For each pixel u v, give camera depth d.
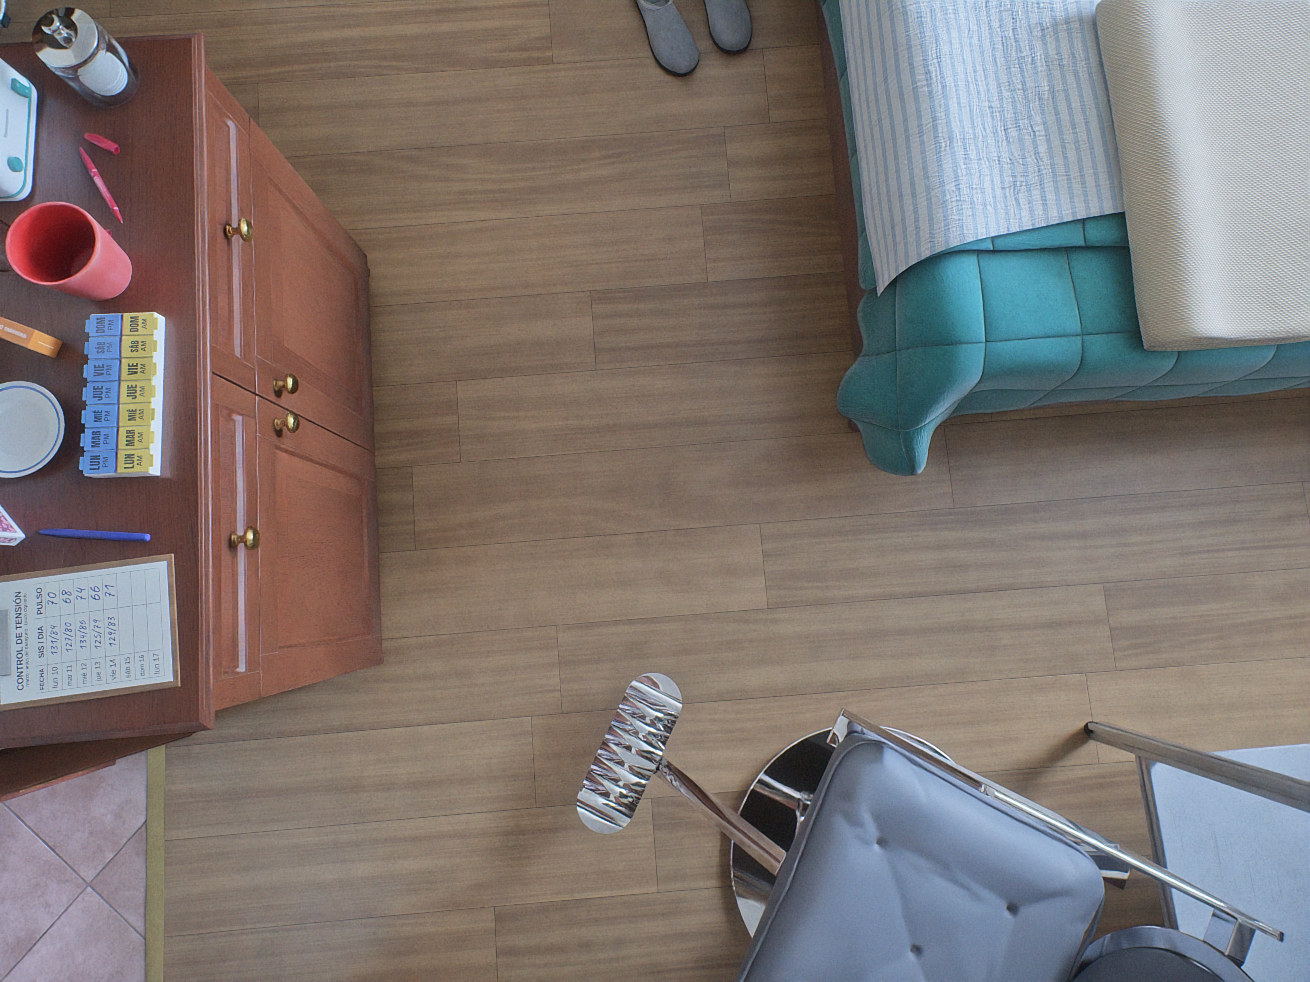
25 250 1.055
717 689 1.858
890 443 1.562
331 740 1.844
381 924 1.795
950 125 1.393
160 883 1.803
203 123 1.163
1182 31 1.415
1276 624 1.878
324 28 2.065
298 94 2.043
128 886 1.805
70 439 1.100
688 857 1.812
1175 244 1.334
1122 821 1.823
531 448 1.929
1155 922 1.797
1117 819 1.824
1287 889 1.589
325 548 1.522
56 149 1.152
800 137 2.029
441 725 1.848
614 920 1.796
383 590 1.887
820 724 1.849
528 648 1.870
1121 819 1.824
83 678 1.056
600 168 2.019
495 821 1.822
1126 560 1.896
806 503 1.913
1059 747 1.843
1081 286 1.401
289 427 1.341
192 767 1.837
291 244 1.477
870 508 1.911
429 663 1.866
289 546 1.370
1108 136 1.424
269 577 1.287
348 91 2.044
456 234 1.997
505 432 1.934
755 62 2.055
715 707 1.853
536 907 1.799
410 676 1.862
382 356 1.958
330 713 1.852
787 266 1.987
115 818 1.823
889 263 1.437
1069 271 1.408
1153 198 1.351
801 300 1.976
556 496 1.915
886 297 1.505
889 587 1.888
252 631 1.219
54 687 1.054
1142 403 1.944
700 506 1.912
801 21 2.069
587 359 1.957
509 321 1.969
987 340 1.380
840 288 1.980
